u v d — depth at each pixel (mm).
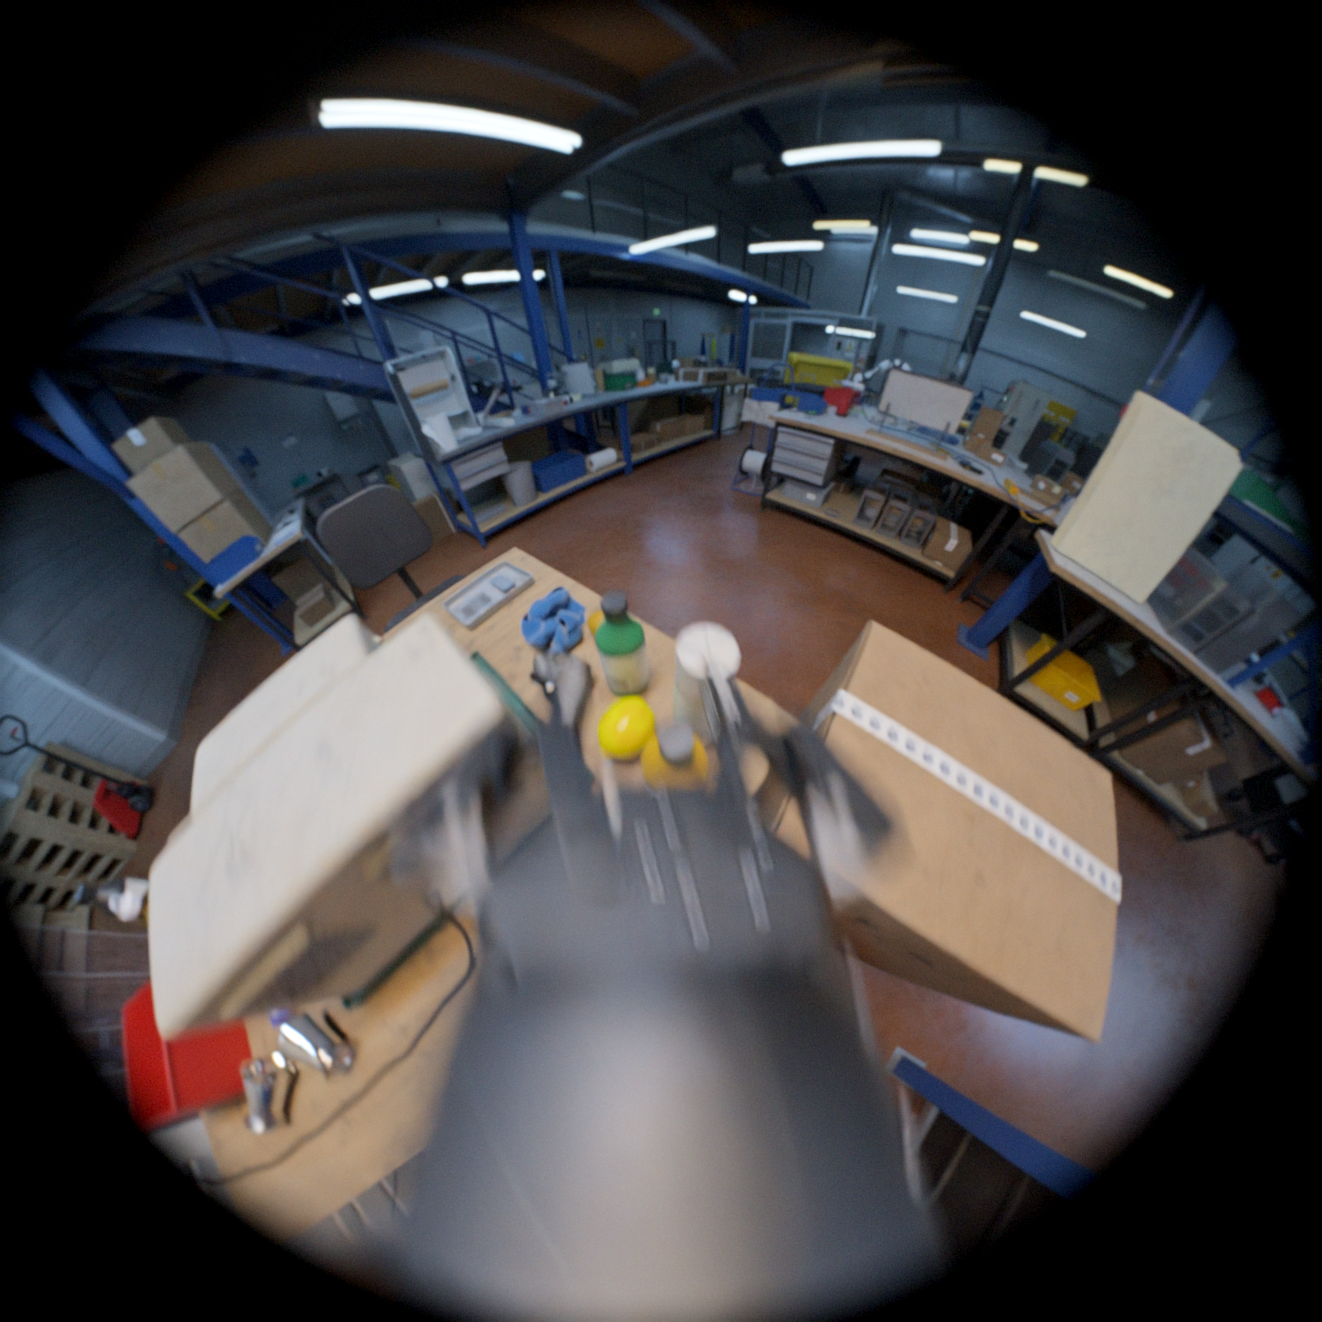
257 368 1136
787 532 2329
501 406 2563
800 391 2485
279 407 2415
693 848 55
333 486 3620
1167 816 646
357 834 160
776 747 104
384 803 172
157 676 1396
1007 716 444
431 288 2796
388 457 4059
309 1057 148
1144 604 591
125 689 1033
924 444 1625
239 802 162
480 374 4312
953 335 4530
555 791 71
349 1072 171
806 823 88
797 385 2532
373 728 206
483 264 2593
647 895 54
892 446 1491
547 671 436
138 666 1218
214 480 947
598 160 824
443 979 263
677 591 1923
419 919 263
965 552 1602
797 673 1504
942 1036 534
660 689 507
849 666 577
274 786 174
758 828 66
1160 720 587
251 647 2023
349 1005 217
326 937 156
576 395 2513
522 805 318
